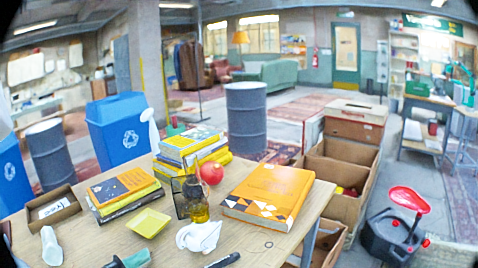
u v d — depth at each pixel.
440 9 3.821
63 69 5.657
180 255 0.422
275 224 0.485
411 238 1.041
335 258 1.095
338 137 1.910
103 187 0.555
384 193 1.735
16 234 0.366
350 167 1.472
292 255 1.263
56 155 1.622
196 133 0.761
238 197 0.563
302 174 0.651
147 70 3.289
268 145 2.876
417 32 4.580
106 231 0.469
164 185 0.684
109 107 1.584
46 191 1.602
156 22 3.186
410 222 1.122
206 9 8.752
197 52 3.758
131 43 3.202
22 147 3.000
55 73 5.437
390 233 1.118
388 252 0.989
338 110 1.831
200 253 0.430
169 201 0.605
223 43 8.977
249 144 2.629
